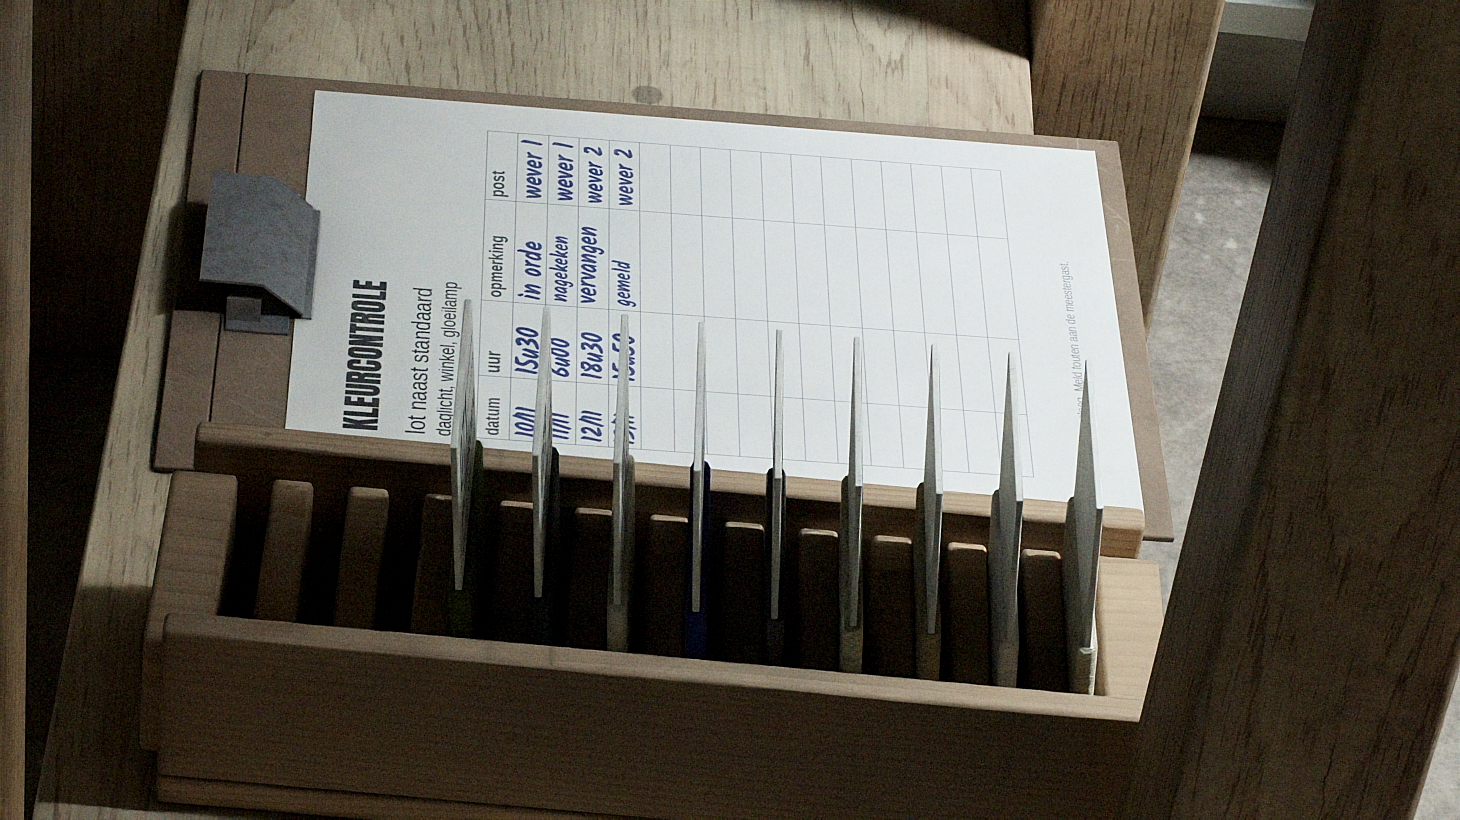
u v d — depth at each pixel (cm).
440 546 137.3
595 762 134.6
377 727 133.7
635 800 135.7
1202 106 204.0
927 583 133.7
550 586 133.3
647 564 138.0
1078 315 159.3
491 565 141.3
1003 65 171.3
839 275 159.5
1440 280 110.8
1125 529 140.0
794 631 137.7
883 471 151.4
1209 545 121.2
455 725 133.6
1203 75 172.0
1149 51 171.2
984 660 136.2
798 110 167.5
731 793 135.4
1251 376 117.2
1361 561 117.1
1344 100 108.1
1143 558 180.3
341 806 136.0
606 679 132.3
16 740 128.8
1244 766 122.3
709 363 154.8
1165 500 152.1
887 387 154.9
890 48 171.3
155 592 134.3
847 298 158.5
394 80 166.0
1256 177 201.3
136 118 174.0
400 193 160.2
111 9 170.6
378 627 141.4
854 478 129.8
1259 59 202.2
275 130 162.3
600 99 166.6
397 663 131.9
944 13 173.5
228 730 133.9
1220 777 122.6
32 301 180.3
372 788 135.5
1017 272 160.8
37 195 176.6
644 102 166.7
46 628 169.9
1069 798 135.4
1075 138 167.7
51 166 175.7
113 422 149.4
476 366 153.2
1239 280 195.3
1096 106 173.0
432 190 160.5
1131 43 171.0
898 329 157.5
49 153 175.2
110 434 148.9
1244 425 117.6
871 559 139.9
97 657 140.6
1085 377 134.5
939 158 165.6
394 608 142.2
